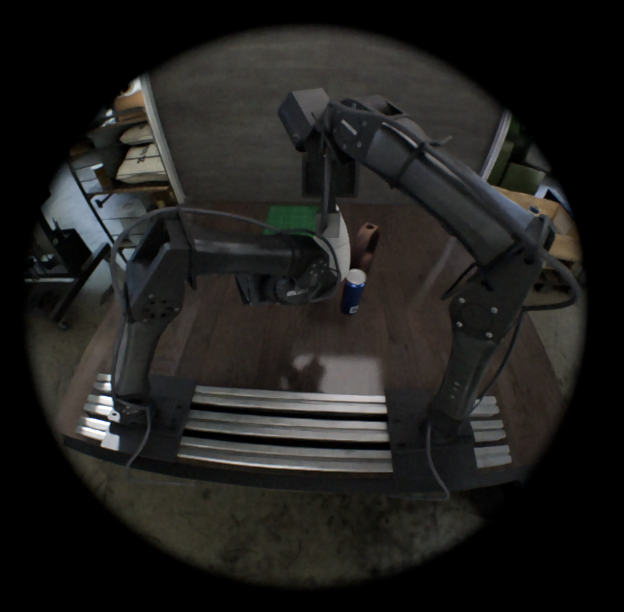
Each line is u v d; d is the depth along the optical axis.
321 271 0.433
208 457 0.482
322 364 0.656
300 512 1.014
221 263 0.325
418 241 0.981
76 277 1.622
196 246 0.288
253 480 0.494
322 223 0.355
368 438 0.508
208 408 0.583
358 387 0.618
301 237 0.420
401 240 0.982
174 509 0.997
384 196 1.112
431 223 1.063
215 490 1.060
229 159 1.013
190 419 0.535
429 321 0.741
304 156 0.413
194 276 0.296
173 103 0.831
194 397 0.559
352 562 0.883
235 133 0.928
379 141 0.239
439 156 0.204
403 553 0.892
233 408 0.575
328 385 0.621
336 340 0.700
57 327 1.596
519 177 2.234
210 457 0.482
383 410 0.544
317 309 0.768
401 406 0.543
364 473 0.500
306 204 1.144
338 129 0.276
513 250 0.188
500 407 0.576
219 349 0.682
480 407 0.541
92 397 0.547
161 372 0.637
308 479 0.496
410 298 0.796
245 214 1.093
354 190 0.419
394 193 1.097
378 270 0.875
